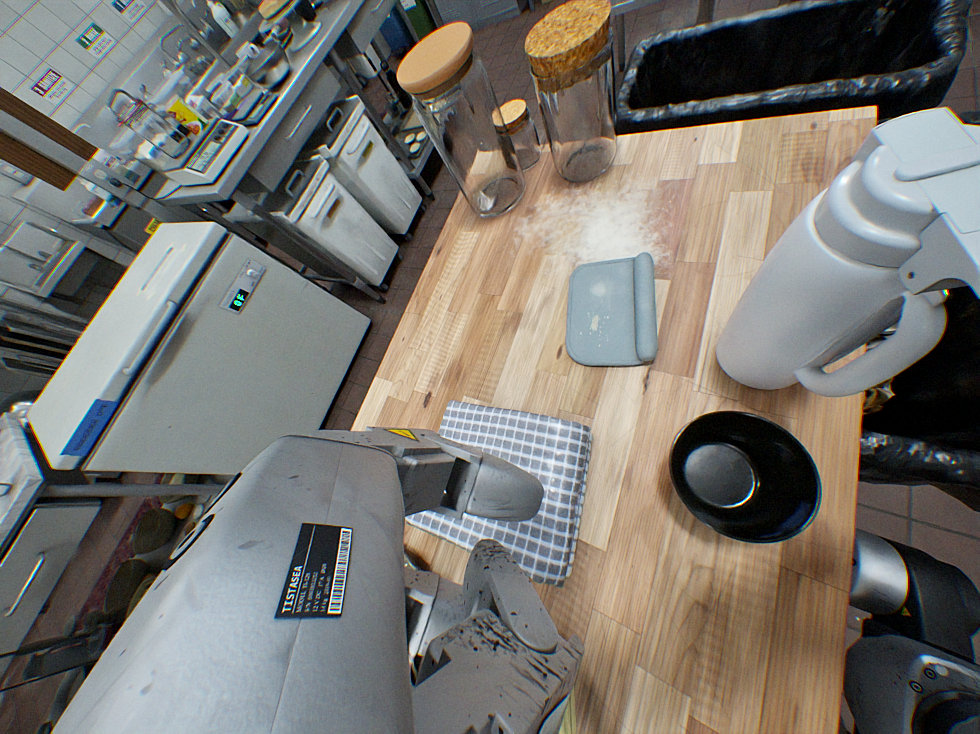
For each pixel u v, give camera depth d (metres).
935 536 0.784
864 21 0.561
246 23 2.358
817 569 0.247
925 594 0.326
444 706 0.055
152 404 1.092
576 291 0.415
